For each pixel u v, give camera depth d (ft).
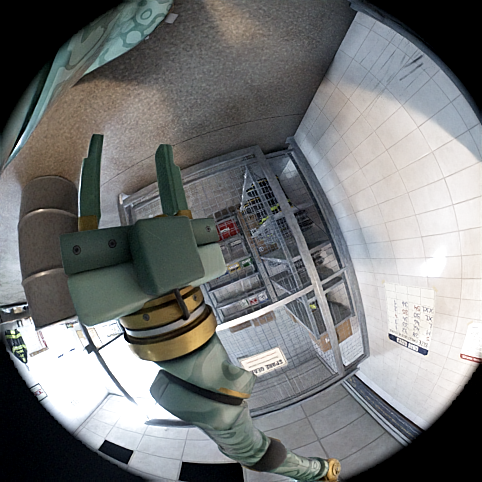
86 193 0.212
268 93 2.137
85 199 0.210
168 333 0.235
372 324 3.204
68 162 1.373
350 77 1.374
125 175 2.667
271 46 1.135
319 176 3.707
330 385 3.054
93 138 0.222
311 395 2.991
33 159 0.690
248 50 1.170
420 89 0.526
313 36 0.905
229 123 2.677
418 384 1.063
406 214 1.741
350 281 3.621
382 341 2.776
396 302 2.283
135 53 0.651
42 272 0.932
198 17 0.493
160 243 0.225
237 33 0.855
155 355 0.205
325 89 2.005
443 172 0.855
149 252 0.207
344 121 2.126
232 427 0.191
